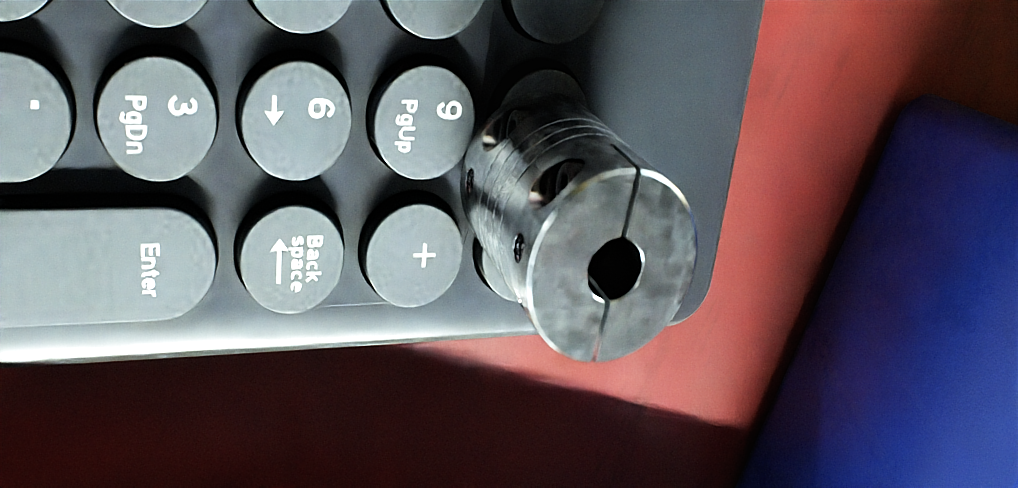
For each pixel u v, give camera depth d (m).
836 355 0.209
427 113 0.149
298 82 0.141
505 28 0.152
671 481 0.225
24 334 0.145
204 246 0.145
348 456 0.188
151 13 0.131
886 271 0.202
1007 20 0.214
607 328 0.136
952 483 0.179
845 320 0.209
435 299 0.165
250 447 0.179
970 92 0.218
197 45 0.138
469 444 0.199
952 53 0.211
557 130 0.140
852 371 0.204
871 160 0.213
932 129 0.198
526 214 0.132
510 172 0.140
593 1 0.152
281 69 0.140
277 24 0.137
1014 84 0.222
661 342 0.209
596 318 0.135
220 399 0.174
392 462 0.193
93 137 0.138
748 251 0.209
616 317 0.136
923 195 0.197
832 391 0.208
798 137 0.203
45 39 0.131
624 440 0.215
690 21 0.162
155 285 0.145
